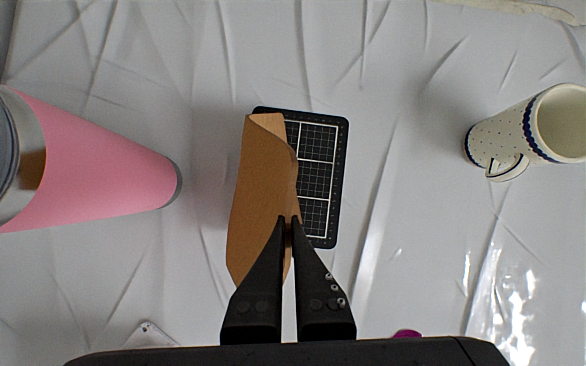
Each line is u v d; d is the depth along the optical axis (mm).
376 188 283
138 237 269
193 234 272
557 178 291
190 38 281
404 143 289
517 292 286
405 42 293
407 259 282
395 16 293
